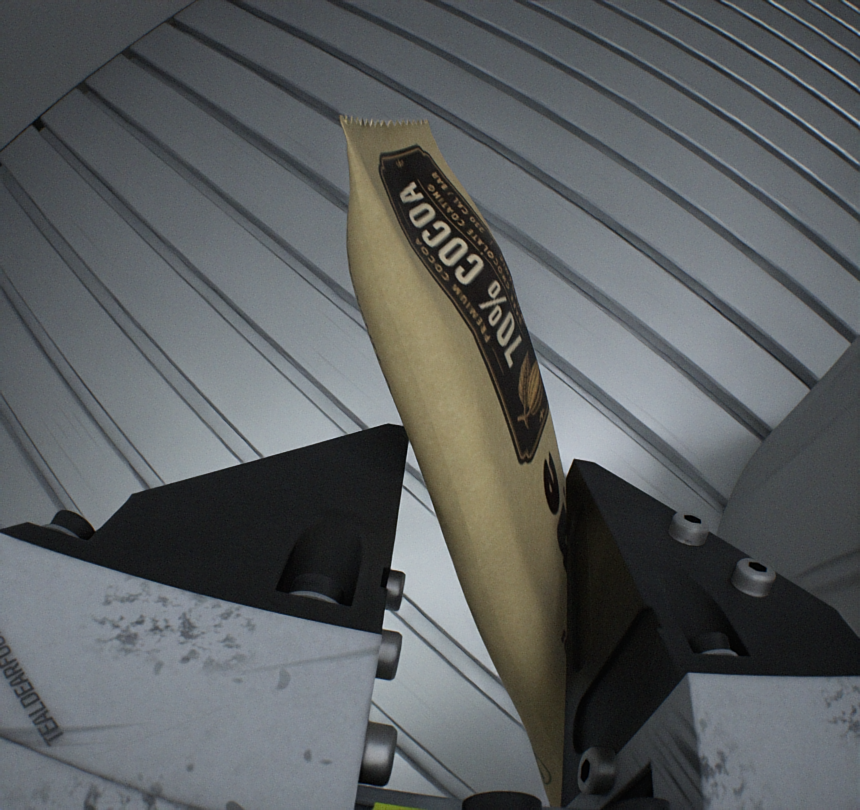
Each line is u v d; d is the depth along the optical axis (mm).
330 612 63
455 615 318
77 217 425
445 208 118
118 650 52
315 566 77
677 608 79
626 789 66
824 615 77
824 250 394
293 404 363
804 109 433
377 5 490
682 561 88
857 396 190
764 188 404
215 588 63
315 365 371
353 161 78
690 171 410
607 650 84
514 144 423
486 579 99
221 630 56
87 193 433
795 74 449
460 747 293
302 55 470
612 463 342
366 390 364
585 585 102
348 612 64
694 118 429
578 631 100
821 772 50
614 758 70
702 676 59
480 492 94
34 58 431
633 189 406
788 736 54
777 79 446
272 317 384
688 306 373
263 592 64
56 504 349
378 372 367
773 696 58
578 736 87
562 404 355
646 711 66
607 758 70
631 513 102
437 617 318
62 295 401
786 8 486
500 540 97
